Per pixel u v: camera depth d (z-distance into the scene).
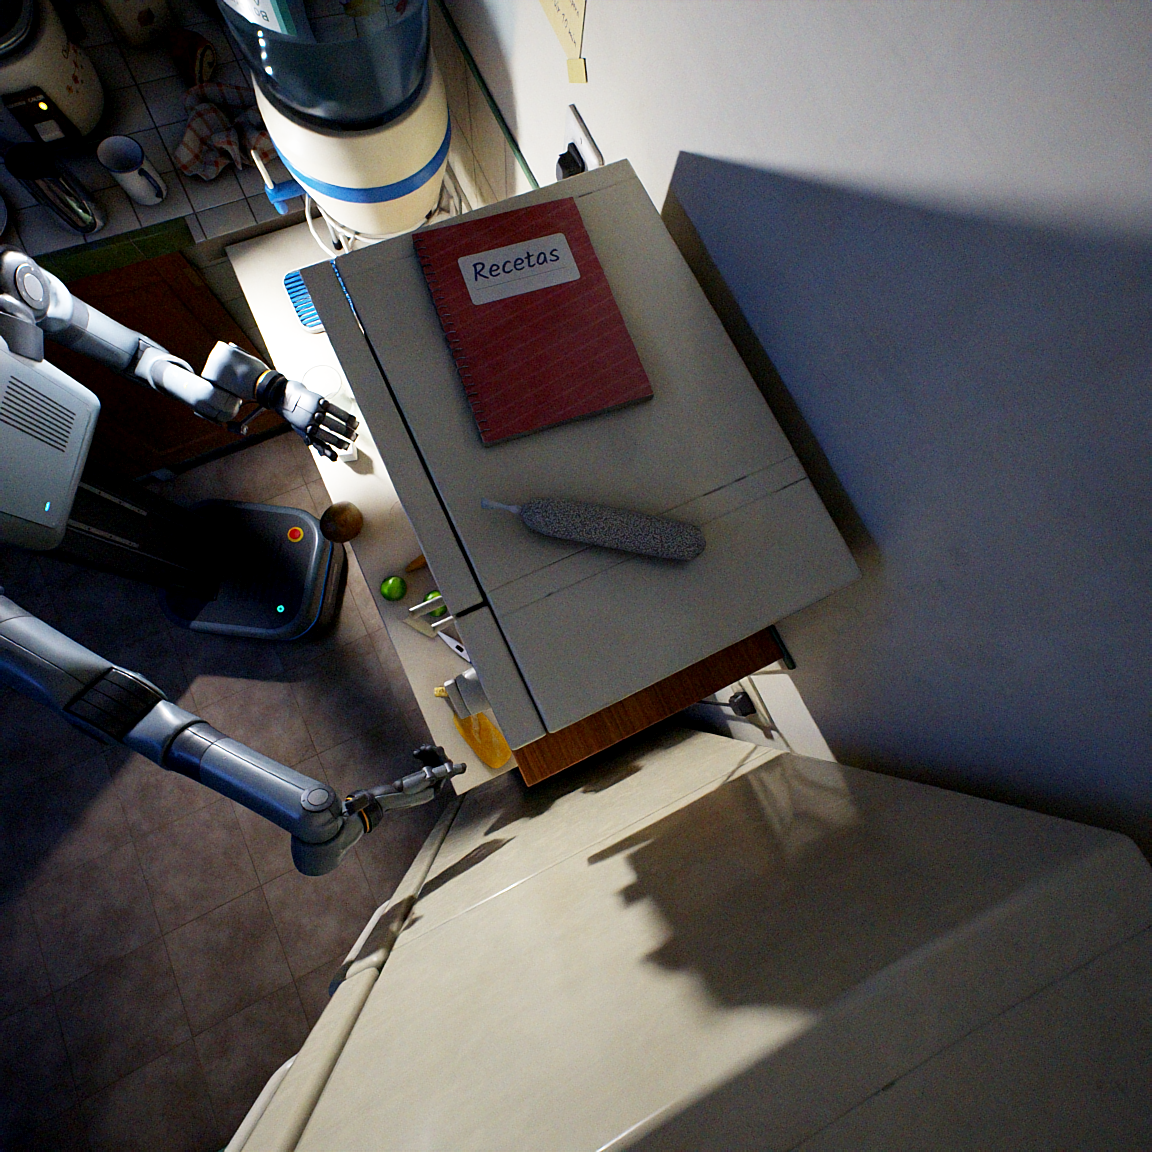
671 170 0.514
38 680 0.726
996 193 0.288
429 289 0.468
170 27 1.209
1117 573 0.309
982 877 0.328
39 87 1.045
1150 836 0.360
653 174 0.541
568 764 0.656
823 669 0.636
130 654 1.833
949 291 0.327
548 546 0.435
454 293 0.461
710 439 0.462
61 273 1.132
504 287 0.466
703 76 0.434
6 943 1.664
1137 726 0.336
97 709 0.738
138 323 1.320
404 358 0.457
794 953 0.336
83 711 0.732
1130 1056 0.292
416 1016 0.478
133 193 1.115
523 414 0.445
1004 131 0.276
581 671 0.419
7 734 1.766
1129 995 0.297
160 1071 1.629
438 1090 0.370
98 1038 1.635
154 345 1.064
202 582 1.576
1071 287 0.275
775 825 0.512
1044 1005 0.294
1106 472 0.294
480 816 1.208
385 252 0.475
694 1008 0.331
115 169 1.113
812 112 0.362
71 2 1.217
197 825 1.750
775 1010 0.301
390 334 0.461
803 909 0.373
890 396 0.394
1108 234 0.257
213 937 1.696
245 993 1.675
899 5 0.297
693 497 0.451
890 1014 0.287
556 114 0.669
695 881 0.479
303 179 0.845
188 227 1.150
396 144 0.794
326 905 1.732
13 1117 1.593
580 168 0.640
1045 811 0.426
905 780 0.481
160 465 1.824
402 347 0.459
